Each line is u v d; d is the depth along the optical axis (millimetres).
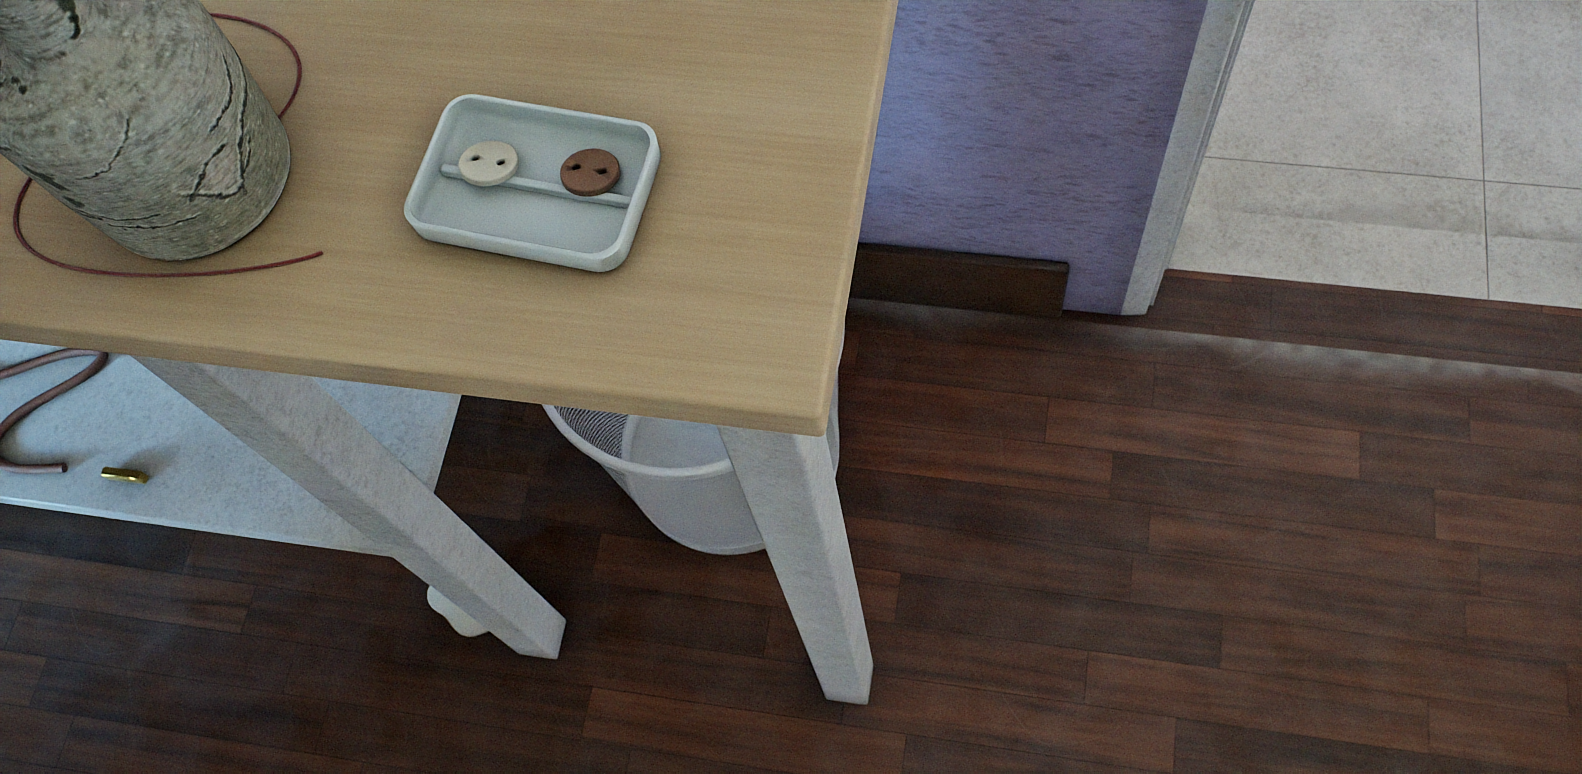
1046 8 955
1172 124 1056
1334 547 1247
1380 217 1380
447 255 576
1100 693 1213
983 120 1092
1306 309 1346
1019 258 1286
